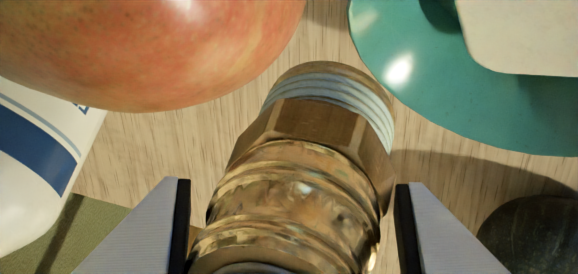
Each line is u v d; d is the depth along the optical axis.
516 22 0.509
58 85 0.469
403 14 0.536
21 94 0.564
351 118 0.199
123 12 0.434
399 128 0.637
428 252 0.192
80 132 0.580
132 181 0.764
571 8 0.493
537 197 0.628
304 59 0.615
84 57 0.448
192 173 0.735
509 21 0.510
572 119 0.544
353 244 0.187
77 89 0.468
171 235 0.196
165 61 0.449
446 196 0.674
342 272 0.182
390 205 0.698
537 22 0.505
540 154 0.548
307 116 0.198
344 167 0.193
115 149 0.740
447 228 0.198
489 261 0.190
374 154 0.200
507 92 0.554
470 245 0.194
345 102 0.202
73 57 0.449
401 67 0.544
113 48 0.443
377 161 0.200
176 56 0.449
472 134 0.553
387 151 0.207
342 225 0.187
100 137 0.734
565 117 0.545
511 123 0.552
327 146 0.195
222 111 0.674
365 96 0.205
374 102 0.206
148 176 0.753
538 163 0.625
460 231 0.197
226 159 0.711
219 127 0.687
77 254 1.337
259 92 0.649
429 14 0.544
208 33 0.447
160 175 0.748
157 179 0.753
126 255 0.189
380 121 0.206
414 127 0.633
